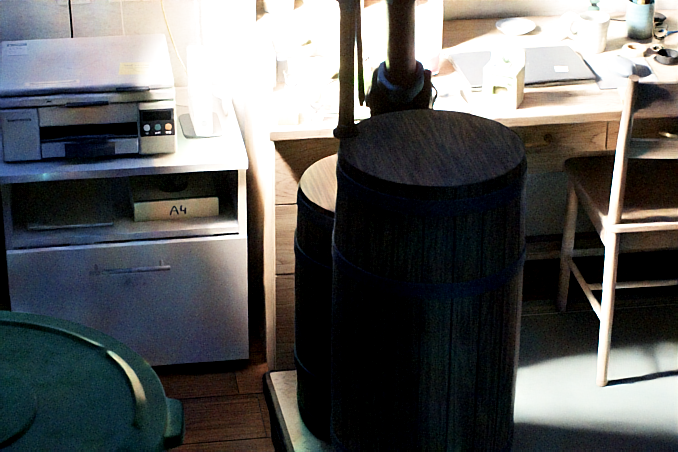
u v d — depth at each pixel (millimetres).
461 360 3547
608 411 4573
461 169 3442
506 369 3640
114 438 2935
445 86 4462
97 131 4448
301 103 4391
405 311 3495
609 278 4555
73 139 4405
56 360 3144
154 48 4574
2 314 3282
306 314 4068
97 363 3137
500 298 3537
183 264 4566
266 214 4544
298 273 4068
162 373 4725
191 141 4554
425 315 3492
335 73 4530
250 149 4819
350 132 3567
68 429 2956
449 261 3443
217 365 4761
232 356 4712
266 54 4387
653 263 5269
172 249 4542
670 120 4440
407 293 3473
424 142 3548
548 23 4873
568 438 4465
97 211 4604
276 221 4399
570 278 5187
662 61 4623
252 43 4481
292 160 4331
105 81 4385
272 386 4372
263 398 4624
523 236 3578
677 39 4778
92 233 4525
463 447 3648
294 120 4269
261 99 4411
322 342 4052
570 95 4445
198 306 4628
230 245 4562
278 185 4356
